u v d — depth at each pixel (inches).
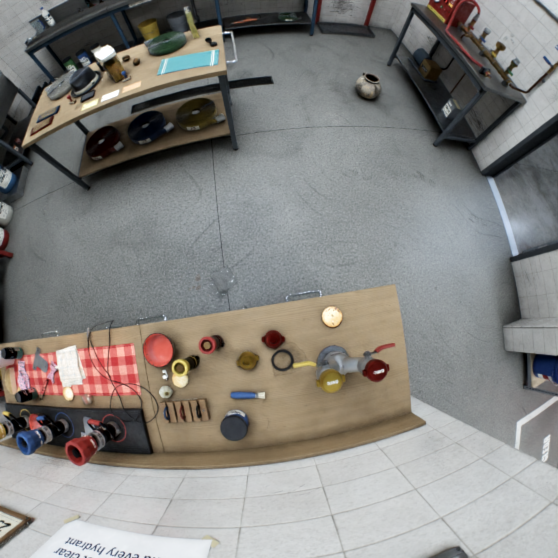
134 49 43.09
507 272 67.63
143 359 31.55
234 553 12.81
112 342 31.80
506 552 6.52
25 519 11.60
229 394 31.07
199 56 41.58
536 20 24.27
